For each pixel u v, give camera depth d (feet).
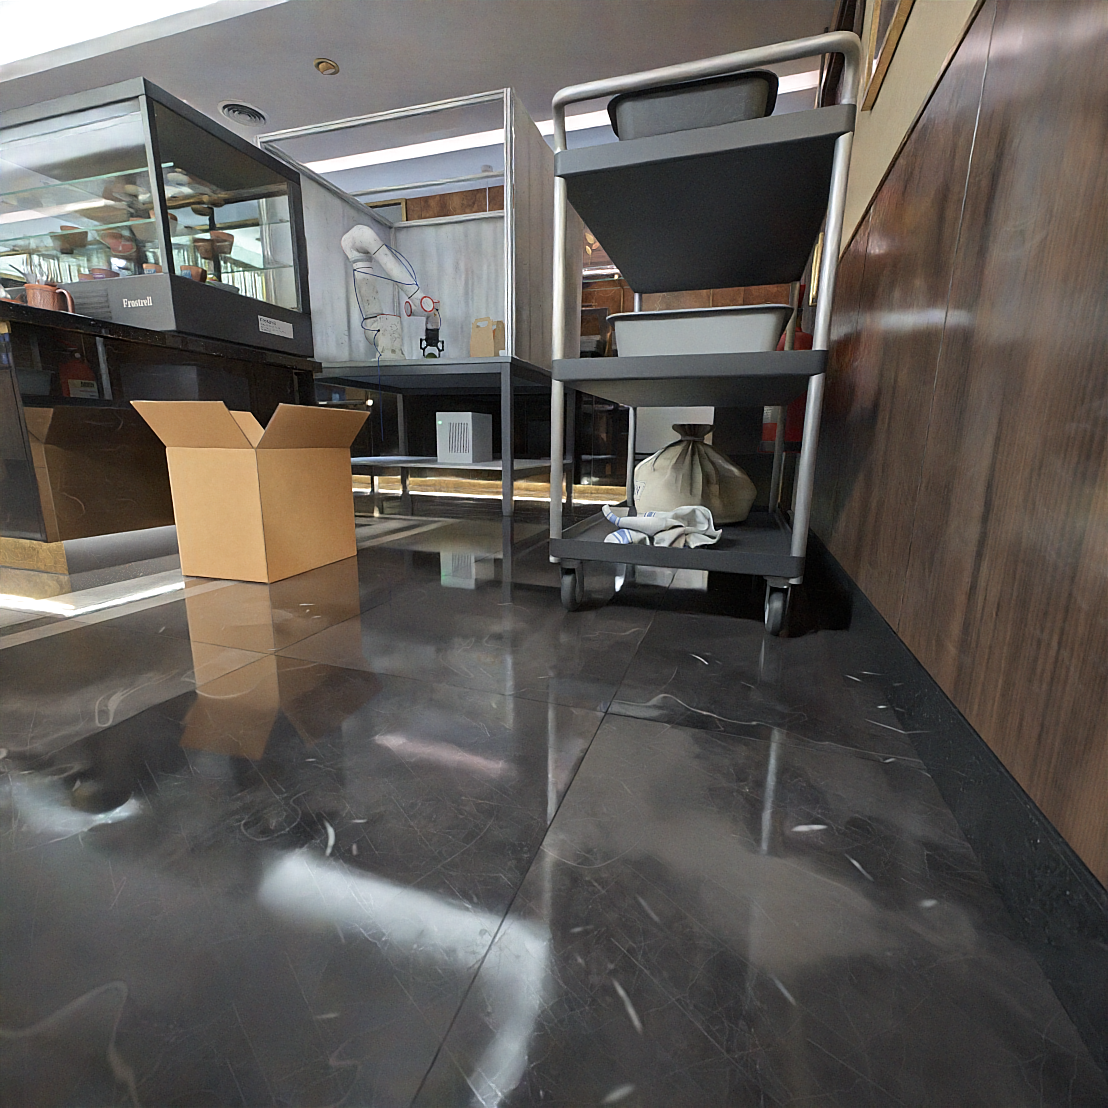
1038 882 1.335
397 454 13.906
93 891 1.488
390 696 2.606
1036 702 1.410
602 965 1.292
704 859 1.621
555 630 3.535
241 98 11.138
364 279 9.037
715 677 2.866
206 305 5.560
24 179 14.973
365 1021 1.165
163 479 5.285
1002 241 1.832
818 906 1.466
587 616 3.824
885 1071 1.090
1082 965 1.165
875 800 1.903
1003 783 1.526
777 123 2.832
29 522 4.469
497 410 12.812
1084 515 1.280
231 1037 1.133
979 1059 1.116
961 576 1.921
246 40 9.520
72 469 4.569
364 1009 1.189
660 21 8.923
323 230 10.514
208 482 4.478
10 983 1.243
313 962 1.292
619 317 3.774
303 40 9.484
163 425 4.323
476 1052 1.109
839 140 2.780
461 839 1.687
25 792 1.891
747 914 1.437
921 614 2.282
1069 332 1.403
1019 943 1.374
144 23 9.565
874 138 4.416
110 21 10.243
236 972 1.268
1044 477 1.457
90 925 1.386
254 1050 1.110
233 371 5.909
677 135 2.987
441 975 1.264
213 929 1.376
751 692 2.702
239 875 1.542
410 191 14.899
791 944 1.355
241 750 2.148
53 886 1.504
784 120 2.820
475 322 9.851
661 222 3.866
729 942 1.357
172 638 3.312
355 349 11.661
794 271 4.938
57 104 5.219
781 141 2.843
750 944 1.353
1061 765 1.291
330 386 14.177
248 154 5.891
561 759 2.112
